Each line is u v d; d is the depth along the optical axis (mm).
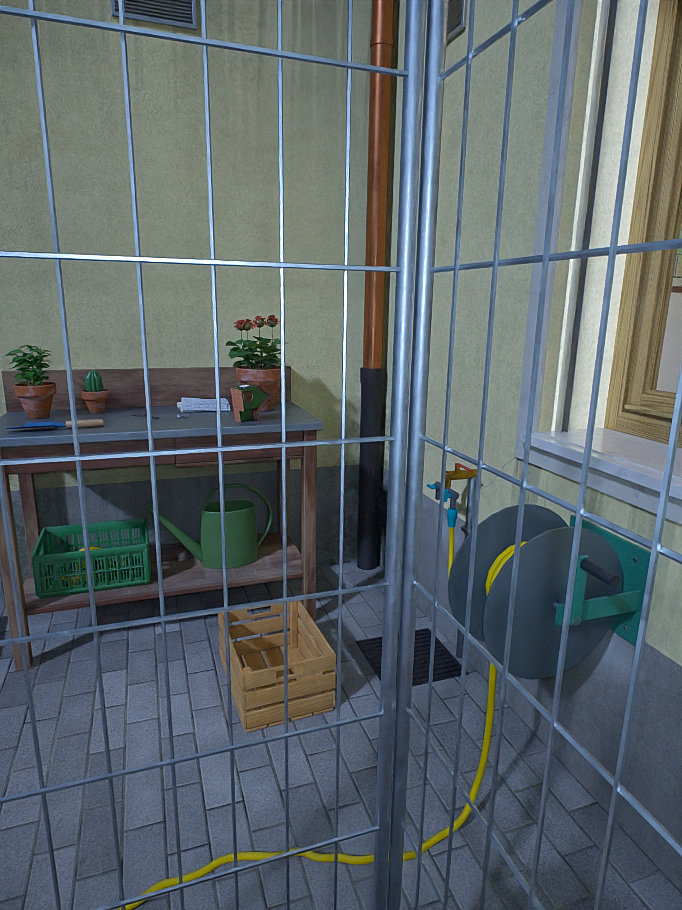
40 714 1832
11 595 1974
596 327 1656
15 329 2224
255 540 2432
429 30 583
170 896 1277
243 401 2089
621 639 1426
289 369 2593
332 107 2408
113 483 2481
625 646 1415
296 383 2642
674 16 1440
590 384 1698
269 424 2114
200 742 1727
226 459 2115
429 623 2399
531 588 1279
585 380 1689
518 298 1725
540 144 1588
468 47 534
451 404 2143
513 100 1686
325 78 2372
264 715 1772
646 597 381
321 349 2642
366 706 1895
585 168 1513
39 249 2187
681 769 1284
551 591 1301
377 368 2634
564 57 419
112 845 1395
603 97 1471
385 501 2805
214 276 573
